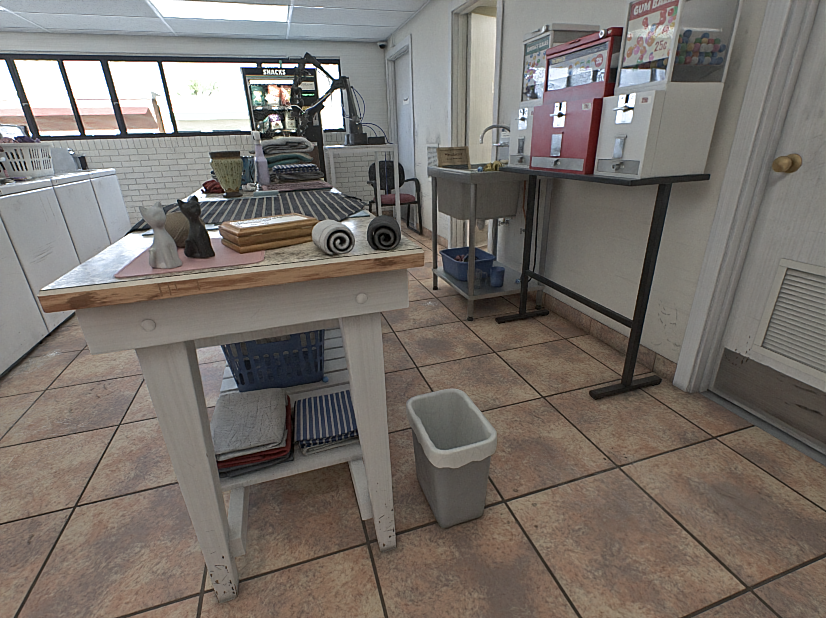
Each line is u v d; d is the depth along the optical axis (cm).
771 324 154.2
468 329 249.4
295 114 294.8
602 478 138.6
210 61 493.9
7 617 103.5
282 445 118.8
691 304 175.0
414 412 125.7
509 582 107.4
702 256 167.2
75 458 156.3
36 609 105.1
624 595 103.5
